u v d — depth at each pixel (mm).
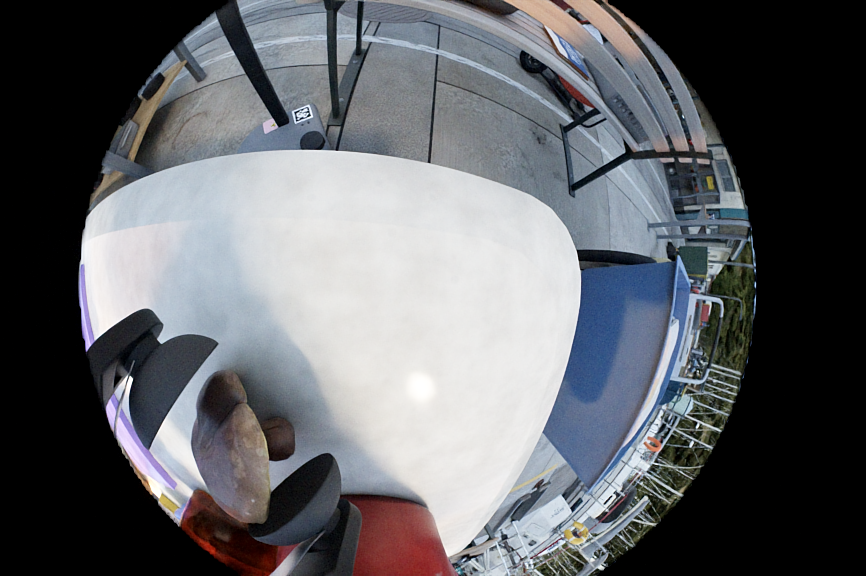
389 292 67
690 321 448
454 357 76
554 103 808
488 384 82
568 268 95
